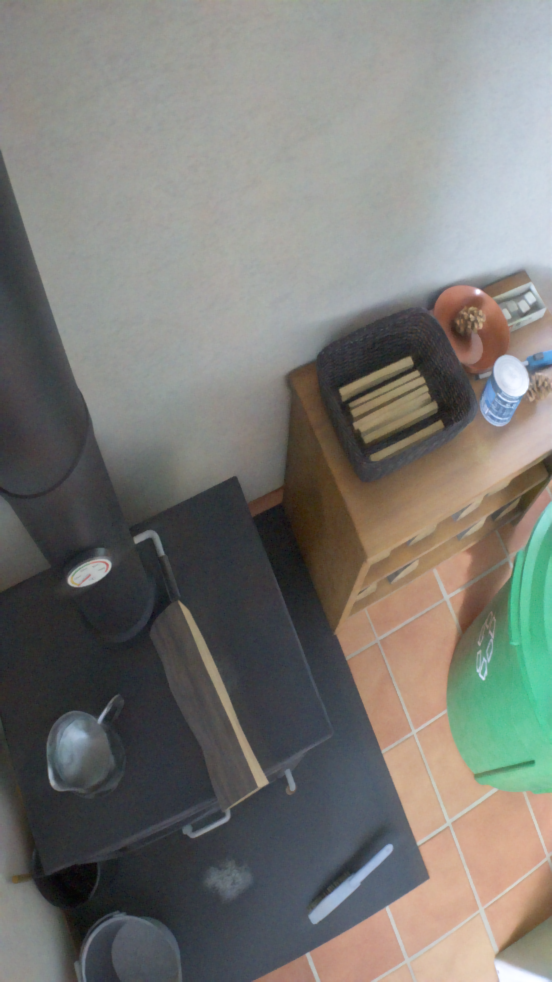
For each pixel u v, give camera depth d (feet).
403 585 6.131
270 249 3.787
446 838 5.580
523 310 5.029
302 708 3.745
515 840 5.533
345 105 3.118
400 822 5.638
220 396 4.767
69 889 5.281
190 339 4.108
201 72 2.628
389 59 2.965
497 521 6.337
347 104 3.118
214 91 2.741
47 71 2.288
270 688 3.788
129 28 2.304
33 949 4.131
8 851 4.502
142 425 4.588
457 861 5.498
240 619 3.932
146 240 3.296
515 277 5.256
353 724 5.972
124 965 5.173
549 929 4.906
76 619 3.930
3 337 1.622
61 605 3.959
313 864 5.525
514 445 4.696
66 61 2.294
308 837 5.614
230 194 3.305
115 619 3.515
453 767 5.817
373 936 5.284
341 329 4.808
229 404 4.906
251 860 5.546
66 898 4.936
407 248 4.364
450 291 4.922
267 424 5.406
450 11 2.825
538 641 3.838
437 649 6.222
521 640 3.885
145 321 3.785
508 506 6.142
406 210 4.025
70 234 3.022
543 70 3.403
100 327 3.641
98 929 4.625
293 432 5.431
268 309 4.232
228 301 3.990
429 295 4.987
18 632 3.897
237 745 3.419
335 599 5.765
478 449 4.683
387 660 6.203
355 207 3.803
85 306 3.455
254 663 3.840
